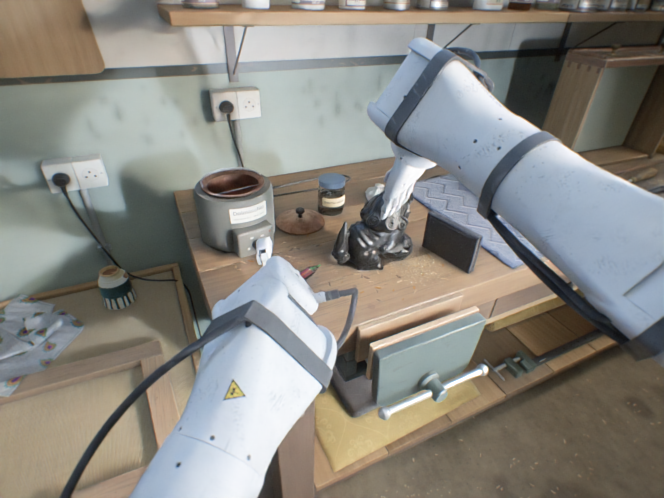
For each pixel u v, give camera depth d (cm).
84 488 65.6
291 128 114.2
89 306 103.7
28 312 101.0
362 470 118.8
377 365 64.7
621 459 137.3
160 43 89.8
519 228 35.0
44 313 99.6
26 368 87.0
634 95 135.3
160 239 114.7
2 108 83.6
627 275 27.5
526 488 128.3
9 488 67.0
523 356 141.4
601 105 131.2
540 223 32.2
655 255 26.8
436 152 39.5
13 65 80.1
